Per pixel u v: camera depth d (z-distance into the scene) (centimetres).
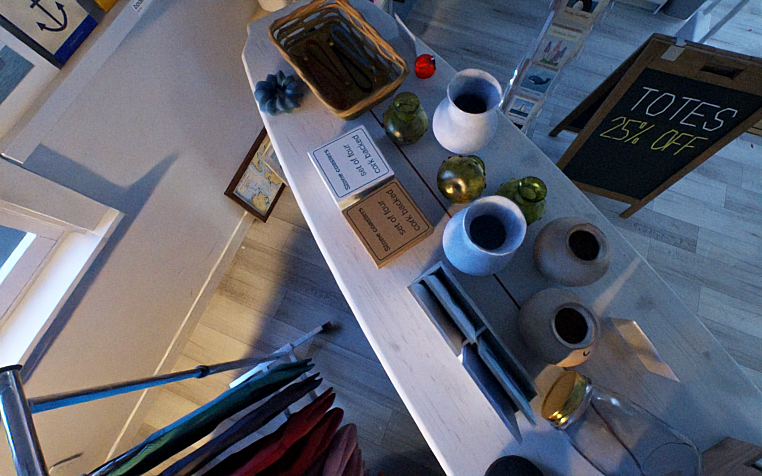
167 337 160.2
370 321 56.1
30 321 95.5
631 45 230.0
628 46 229.8
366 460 158.6
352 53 70.8
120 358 136.2
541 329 47.3
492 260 49.7
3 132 72.6
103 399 135.6
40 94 76.2
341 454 85.9
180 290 156.6
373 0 135.4
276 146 66.2
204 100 128.6
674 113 136.3
